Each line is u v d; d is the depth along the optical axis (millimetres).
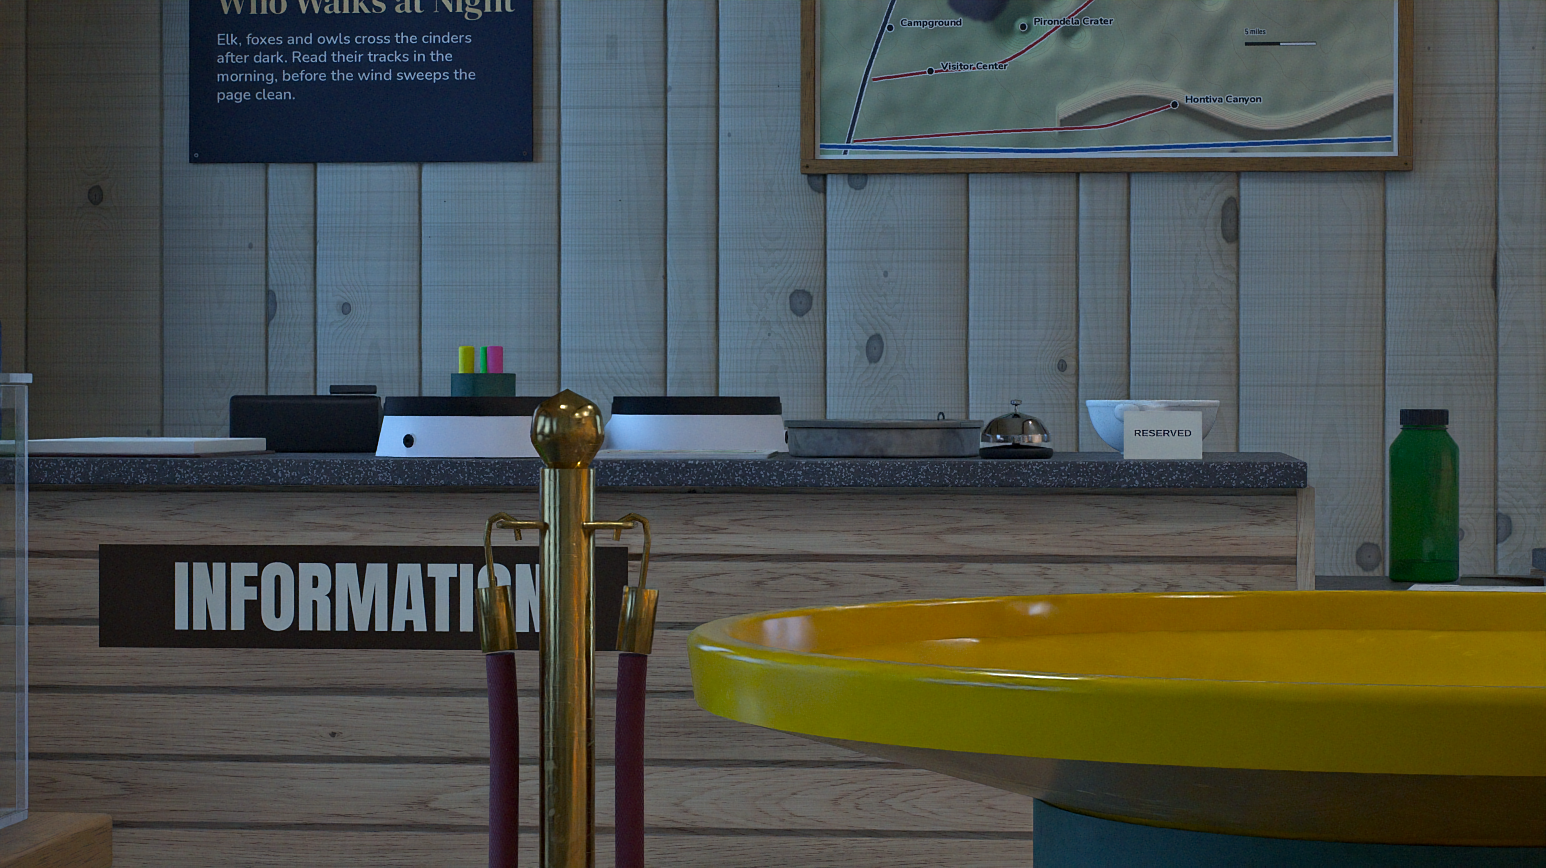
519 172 5974
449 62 5970
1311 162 5833
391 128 5980
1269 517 4277
